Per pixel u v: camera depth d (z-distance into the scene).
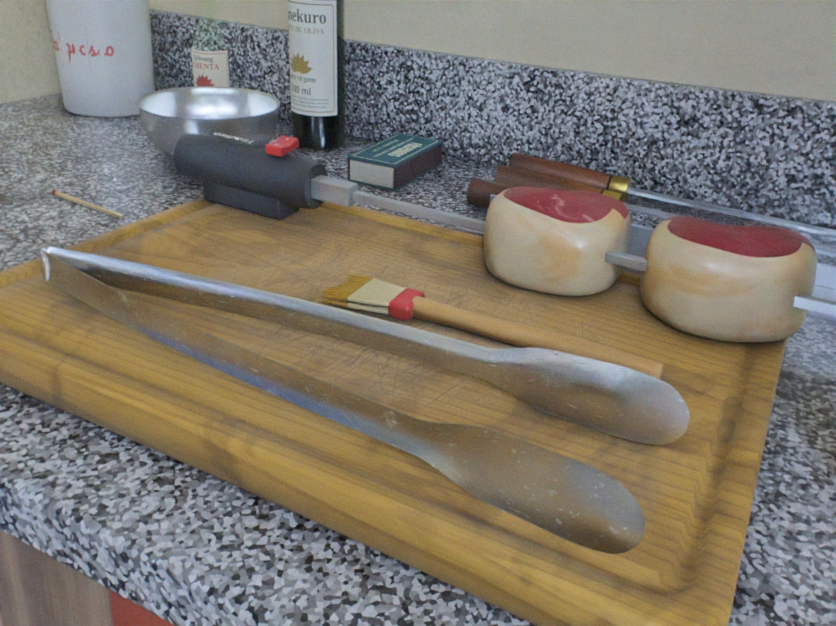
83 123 0.928
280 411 0.379
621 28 0.775
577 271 0.496
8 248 0.599
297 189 0.584
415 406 0.388
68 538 0.353
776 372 0.437
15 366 0.422
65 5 0.906
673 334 0.471
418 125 0.894
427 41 0.879
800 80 0.717
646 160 0.782
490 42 0.844
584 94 0.791
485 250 0.531
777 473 0.398
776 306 0.451
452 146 0.881
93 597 0.423
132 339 0.435
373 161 0.766
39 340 0.436
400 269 0.537
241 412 0.380
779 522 0.366
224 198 0.627
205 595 0.316
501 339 0.447
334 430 0.367
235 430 0.364
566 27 0.800
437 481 0.338
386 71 0.892
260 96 0.827
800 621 0.316
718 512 0.331
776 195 0.736
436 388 0.404
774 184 0.734
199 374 0.406
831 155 0.705
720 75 0.746
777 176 0.730
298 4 0.825
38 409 0.417
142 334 0.440
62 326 0.444
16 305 0.464
